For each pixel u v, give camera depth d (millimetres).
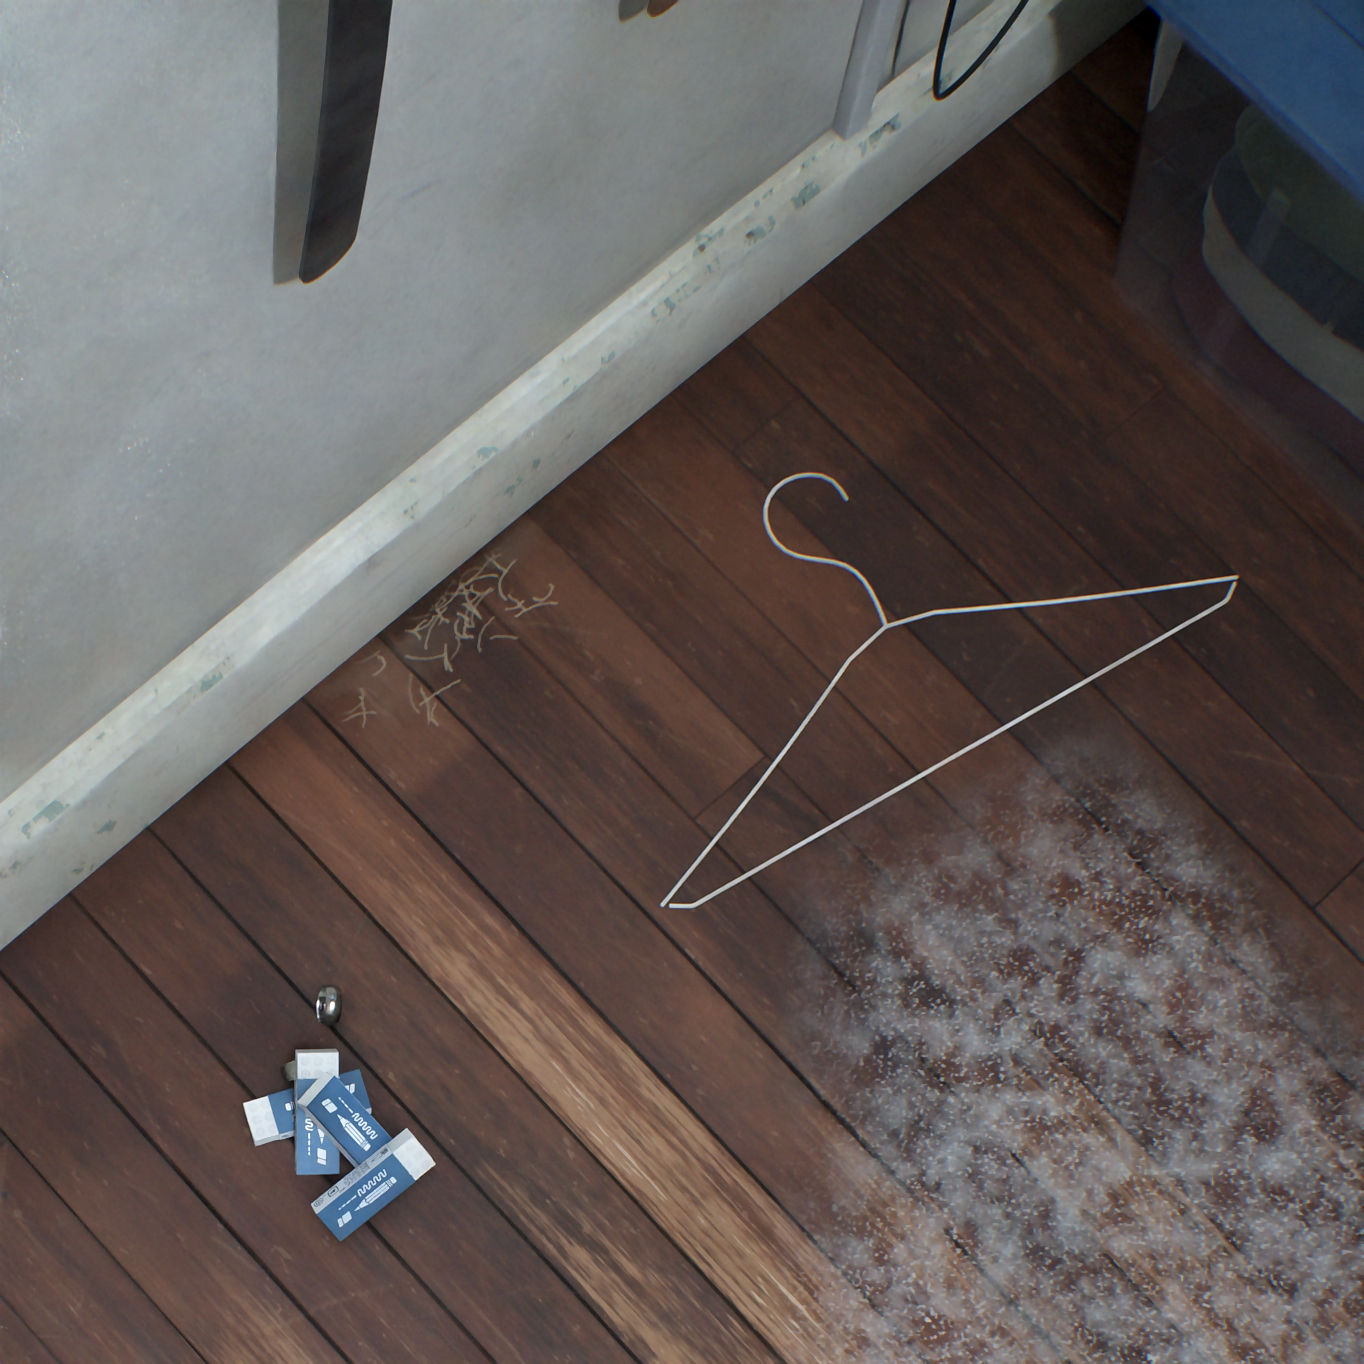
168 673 1616
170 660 1615
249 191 1255
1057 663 1765
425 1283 1682
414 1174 1674
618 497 1790
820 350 1813
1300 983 1719
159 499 1441
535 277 1557
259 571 1608
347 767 1752
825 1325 1675
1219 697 1759
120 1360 1673
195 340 1332
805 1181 1694
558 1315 1677
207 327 1330
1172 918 1728
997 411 1803
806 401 1805
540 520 1787
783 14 1509
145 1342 1675
